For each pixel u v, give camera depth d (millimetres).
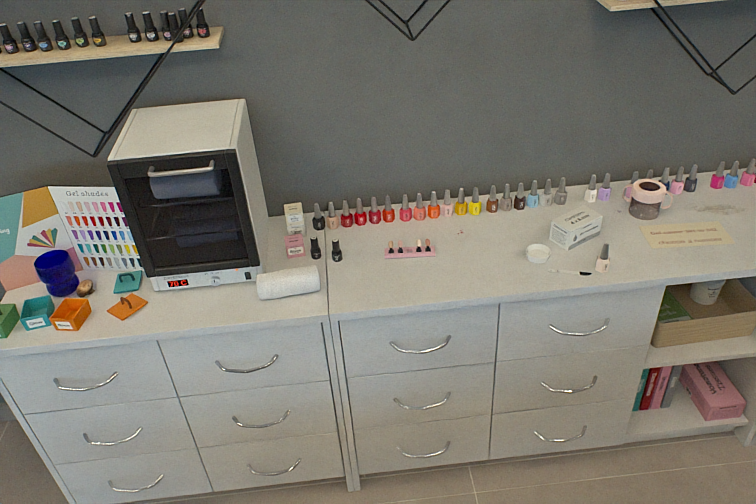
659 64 1712
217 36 1484
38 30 1444
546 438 1865
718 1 1625
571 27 1630
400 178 1849
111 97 1631
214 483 1895
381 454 1885
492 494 1946
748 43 1699
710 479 1943
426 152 1806
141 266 1684
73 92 1615
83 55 1440
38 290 1663
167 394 1652
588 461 2016
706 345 1822
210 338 1550
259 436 1786
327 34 1585
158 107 1592
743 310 1869
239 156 1422
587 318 1624
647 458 2012
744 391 1987
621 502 1901
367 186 1855
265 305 1561
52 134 1676
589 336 1664
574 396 1804
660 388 1981
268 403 1708
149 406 1673
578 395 1803
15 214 1571
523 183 1897
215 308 1563
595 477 1971
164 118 1538
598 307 1604
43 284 1682
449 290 1562
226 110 1553
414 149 1797
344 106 1702
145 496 1902
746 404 1984
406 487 1983
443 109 1733
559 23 1621
